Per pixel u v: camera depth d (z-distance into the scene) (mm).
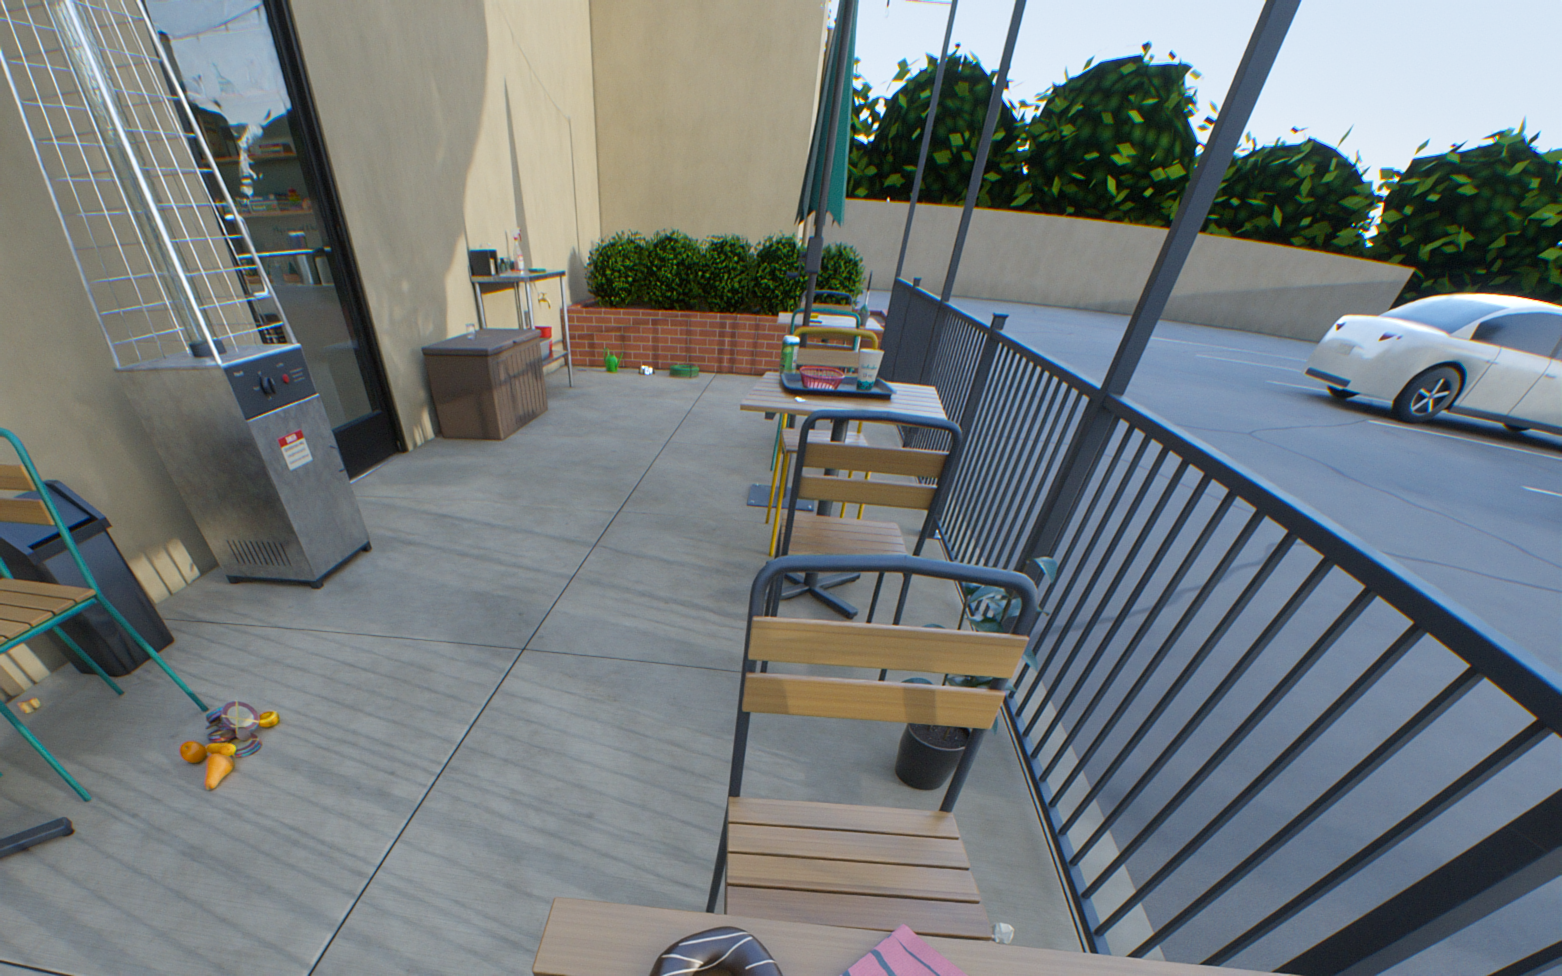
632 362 6111
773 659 801
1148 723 1143
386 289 3361
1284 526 845
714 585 2536
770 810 963
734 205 6189
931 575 728
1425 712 635
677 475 3577
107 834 1511
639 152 5958
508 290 4768
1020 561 1854
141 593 2009
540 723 1853
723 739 1816
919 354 3772
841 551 1688
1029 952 469
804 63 5251
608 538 2869
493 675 2032
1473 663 579
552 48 4652
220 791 1626
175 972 1247
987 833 1575
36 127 1614
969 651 771
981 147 2740
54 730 1808
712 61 5337
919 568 721
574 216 5774
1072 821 1379
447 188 3713
